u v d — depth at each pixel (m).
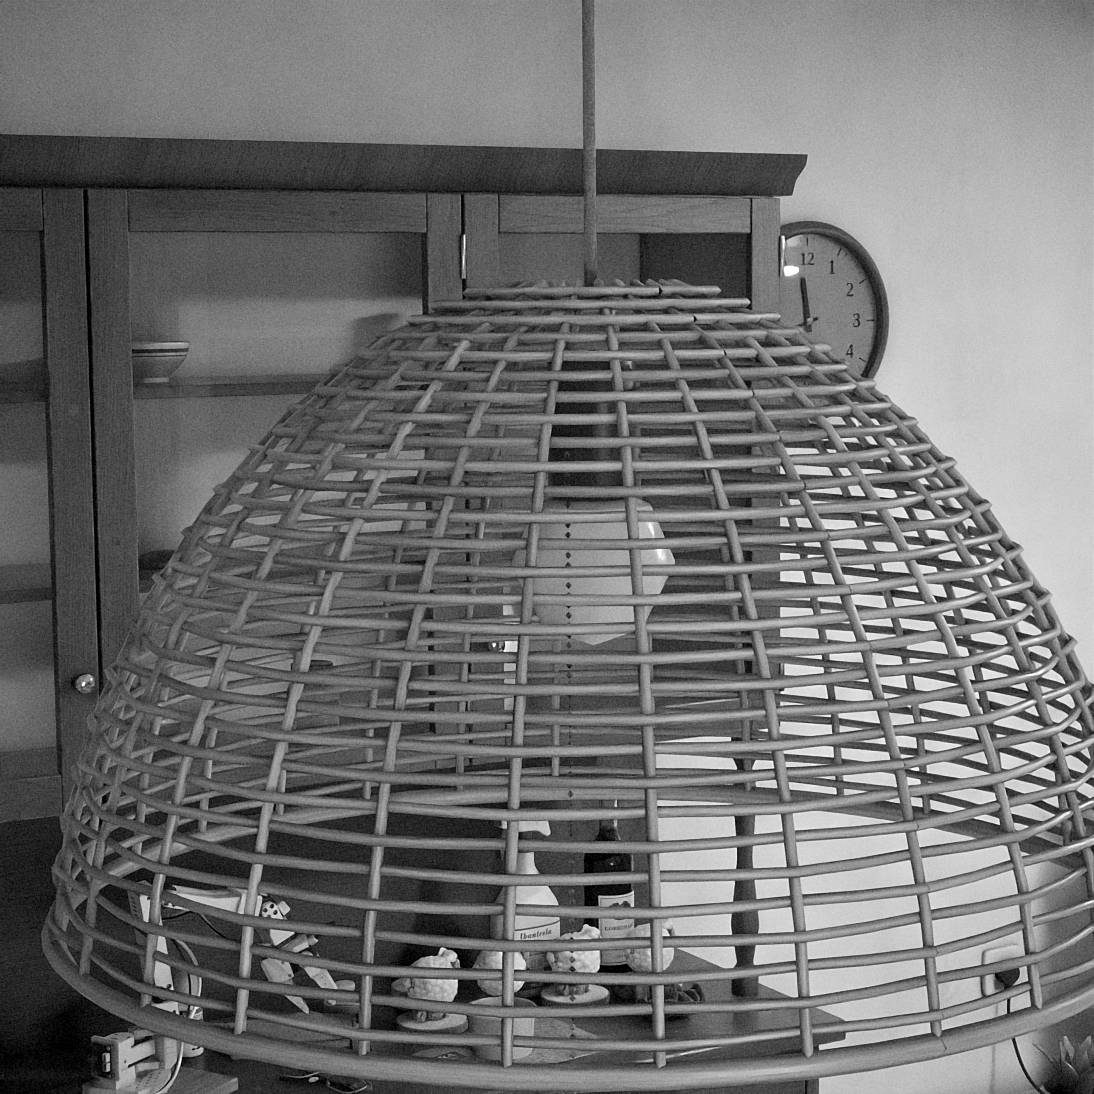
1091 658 4.103
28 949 3.154
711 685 0.827
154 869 0.872
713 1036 0.803
